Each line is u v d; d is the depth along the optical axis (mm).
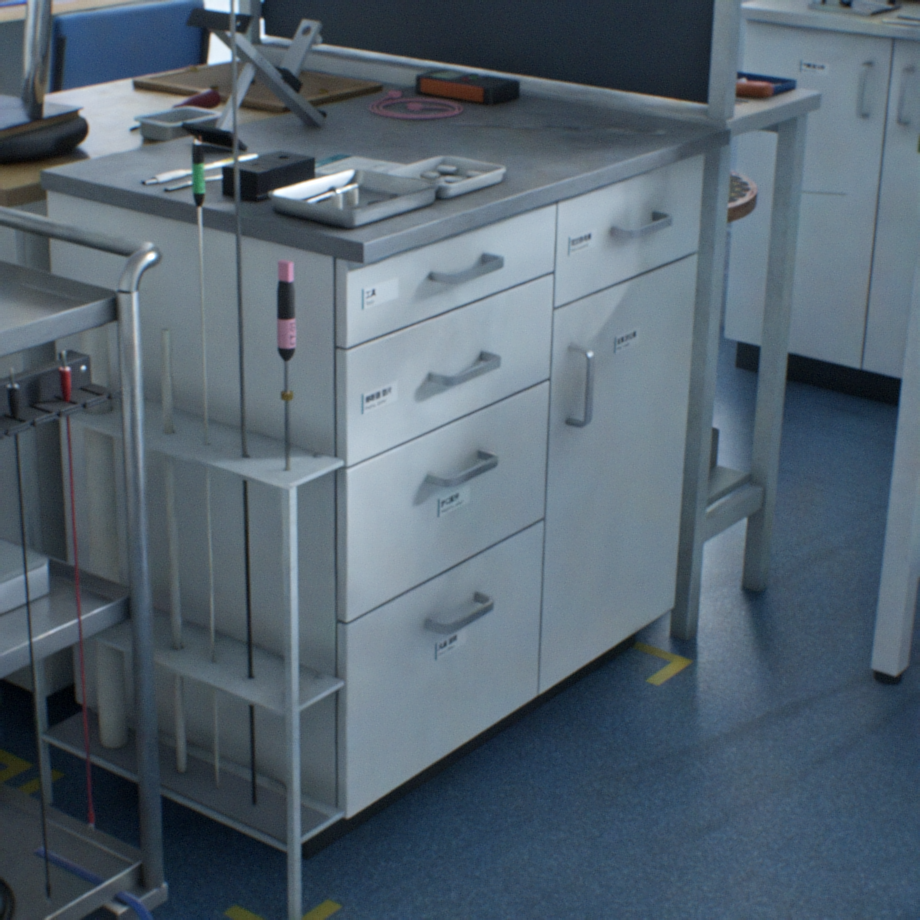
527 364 2666
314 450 2418
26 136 2715
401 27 3301
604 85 3090
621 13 3034
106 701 2657
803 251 4335
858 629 3336
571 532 2868
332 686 2469
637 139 2808
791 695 3113
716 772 2887
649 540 3069
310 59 3402
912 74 4062
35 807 2459
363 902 2562
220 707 2667
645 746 2954
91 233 2139
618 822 2755
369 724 2566
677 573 3255
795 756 2934
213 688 2469
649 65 3031
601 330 2801
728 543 3662
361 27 3353
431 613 2621
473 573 2681
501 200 2463
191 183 2499
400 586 2547
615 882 2616
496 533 2704
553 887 2602
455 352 2522
